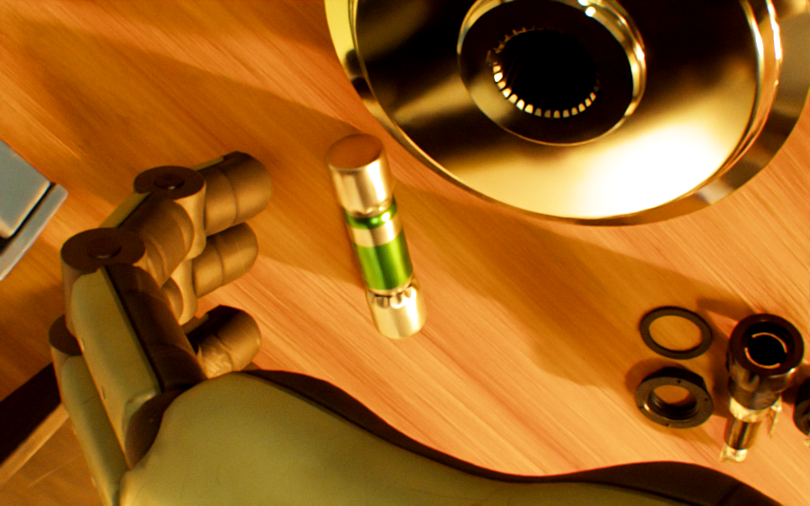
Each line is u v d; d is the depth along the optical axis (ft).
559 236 0.899
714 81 0.668
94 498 1.418
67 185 1.051
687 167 0.715
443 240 0.942
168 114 0.948
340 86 0.871
